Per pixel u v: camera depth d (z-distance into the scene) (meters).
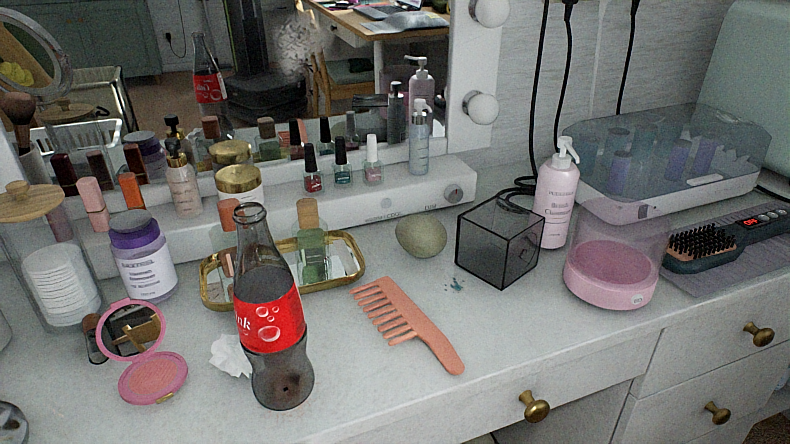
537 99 0.922
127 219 0.573
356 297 0.604
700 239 0.644
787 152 0.826
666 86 1.028
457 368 0.508
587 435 0.823
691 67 1.027
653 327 0.589
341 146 0.711
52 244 0.619
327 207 0.712
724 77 0.900
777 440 1.285
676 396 0.741
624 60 0.952
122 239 0.552
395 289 0.615
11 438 0.433
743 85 0.871
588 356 0.590
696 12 0.960
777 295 0.699
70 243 0.621
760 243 0.701
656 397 0.717
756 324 0.721
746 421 0.913
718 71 0.908
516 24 0.829
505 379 0.526
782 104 0.819
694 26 0.976
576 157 0.595
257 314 0.400
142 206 0.640
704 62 1.034
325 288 0.619
